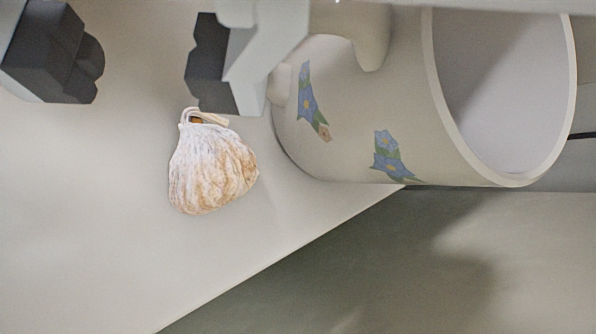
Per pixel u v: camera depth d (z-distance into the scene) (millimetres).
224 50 74
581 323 191
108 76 135
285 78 148
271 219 169
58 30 76
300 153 160
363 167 134
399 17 94
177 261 147
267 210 168
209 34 76
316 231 182
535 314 207
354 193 195
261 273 405
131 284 138
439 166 105
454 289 255
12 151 120
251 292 366
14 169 121
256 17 53
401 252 337
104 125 134
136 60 140
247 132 164
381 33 94
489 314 220
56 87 79
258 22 53
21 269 121
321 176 170
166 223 145
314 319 280
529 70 137
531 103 136
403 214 427
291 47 59
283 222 173
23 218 121
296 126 150
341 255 377
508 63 142
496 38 142
